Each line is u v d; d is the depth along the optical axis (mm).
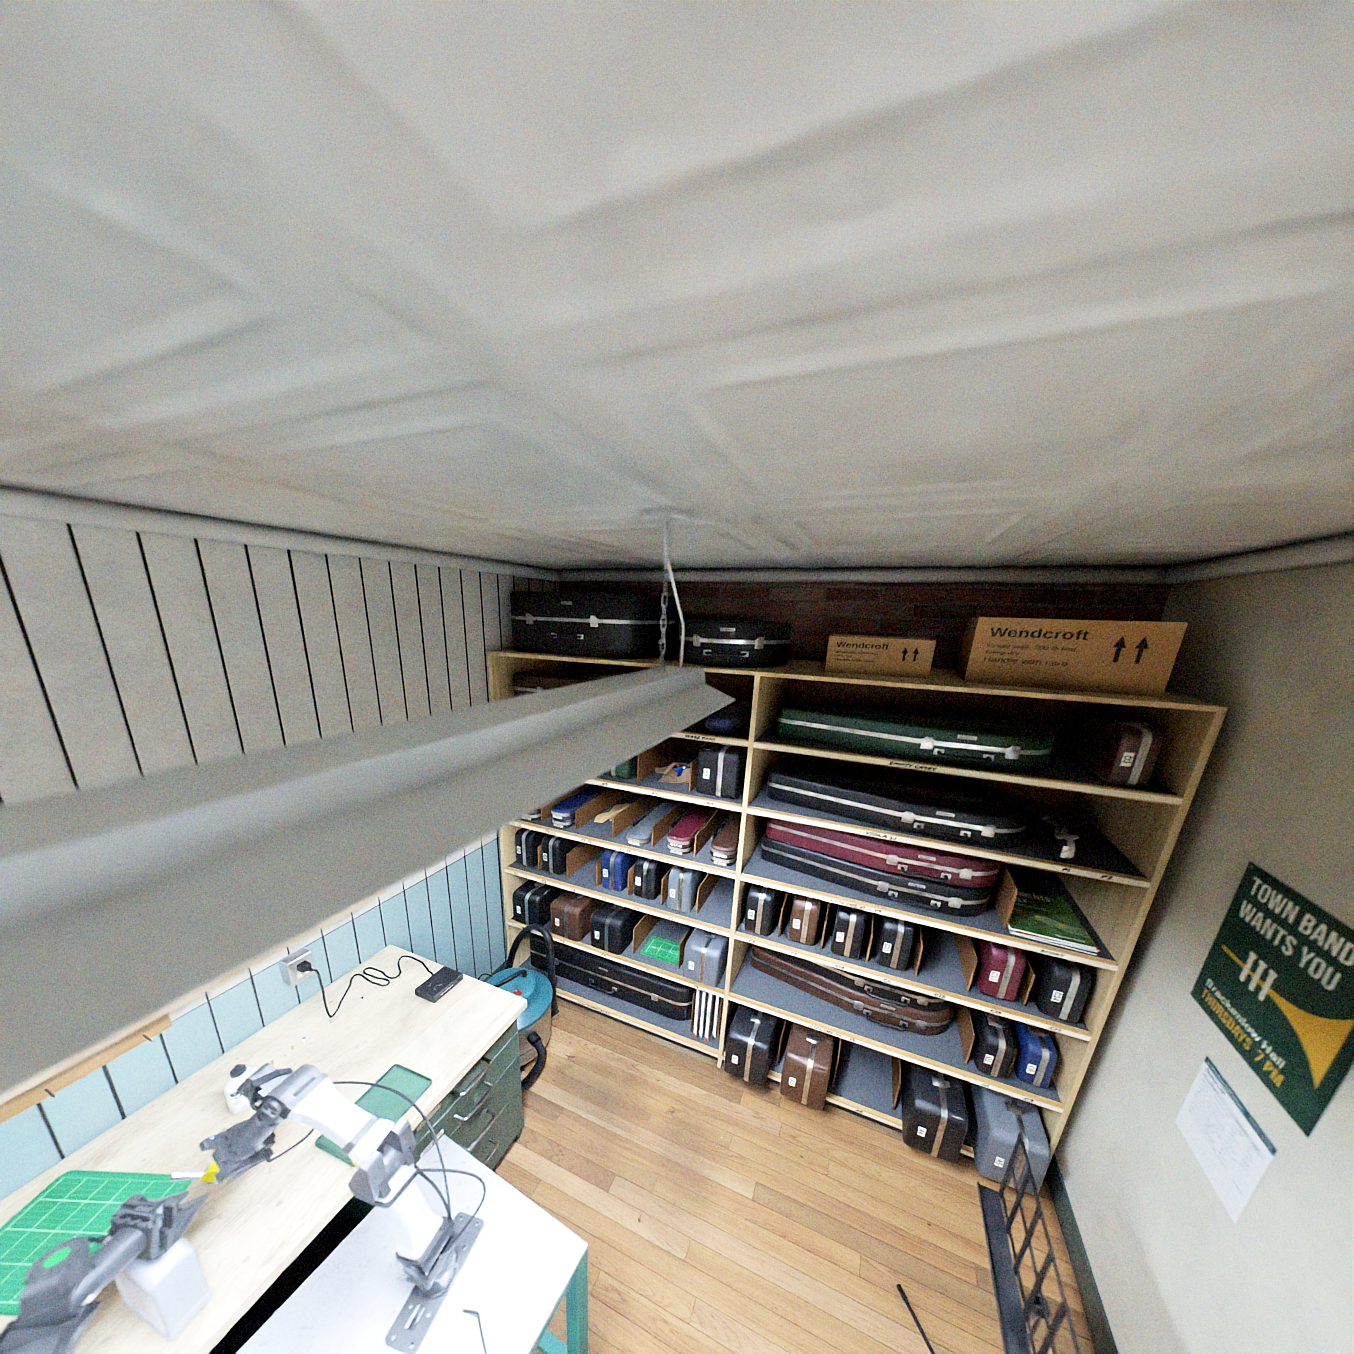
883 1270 1427
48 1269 681
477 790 439
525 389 423
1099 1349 1268
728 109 187
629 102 186
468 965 2236
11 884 220
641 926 2181
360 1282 937
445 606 1812
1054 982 1457
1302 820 958
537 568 2179
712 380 401
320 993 1570
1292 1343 816
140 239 263
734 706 1952
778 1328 1304
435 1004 1540
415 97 185
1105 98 179
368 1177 831
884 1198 1604
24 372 429
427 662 1778
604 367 389
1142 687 1274
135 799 288
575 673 2067
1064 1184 1569
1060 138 195
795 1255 1454
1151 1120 1231
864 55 168
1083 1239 1425
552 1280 948
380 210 240
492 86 182
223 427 539
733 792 1730
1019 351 348
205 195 233
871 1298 1367
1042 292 286
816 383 405
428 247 264
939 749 1438
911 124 190
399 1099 1238
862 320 318
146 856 260
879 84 175
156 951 235
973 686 1362
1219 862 1151
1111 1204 1328
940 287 277
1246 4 150
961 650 1688
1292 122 184
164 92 183
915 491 736
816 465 624
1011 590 1702
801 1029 1914
